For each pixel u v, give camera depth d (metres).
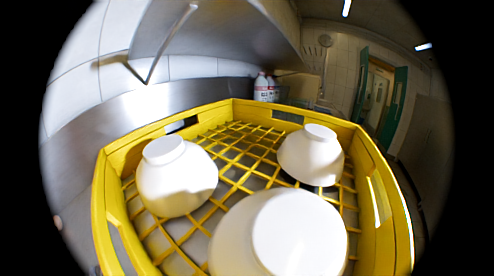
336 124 0.297
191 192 0.150
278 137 0.360
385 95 1.845
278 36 0.204
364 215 0.106
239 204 0.117
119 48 0.121
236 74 0.612
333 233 0.056
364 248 0.061
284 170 0.249
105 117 0.159
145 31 0.088
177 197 0.135
